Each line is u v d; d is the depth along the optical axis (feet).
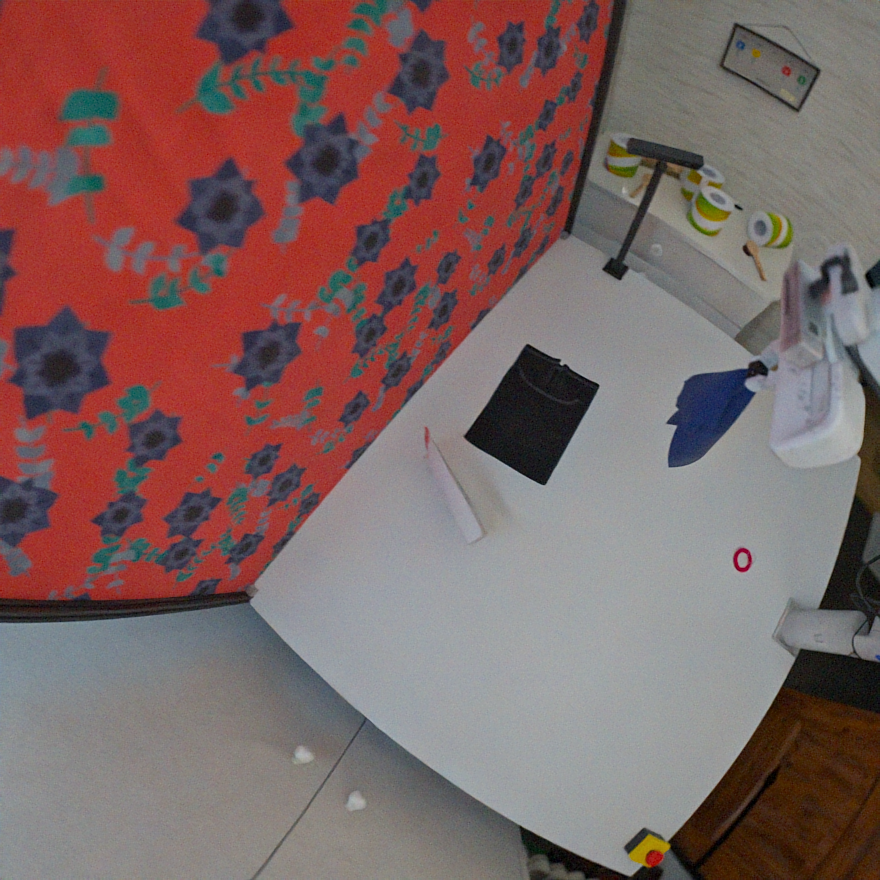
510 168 1.776
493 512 2.488
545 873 2.777
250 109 0.669
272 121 0.738
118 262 0.670
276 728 1.915
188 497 1.392
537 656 2.175
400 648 2.258
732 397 1.135
